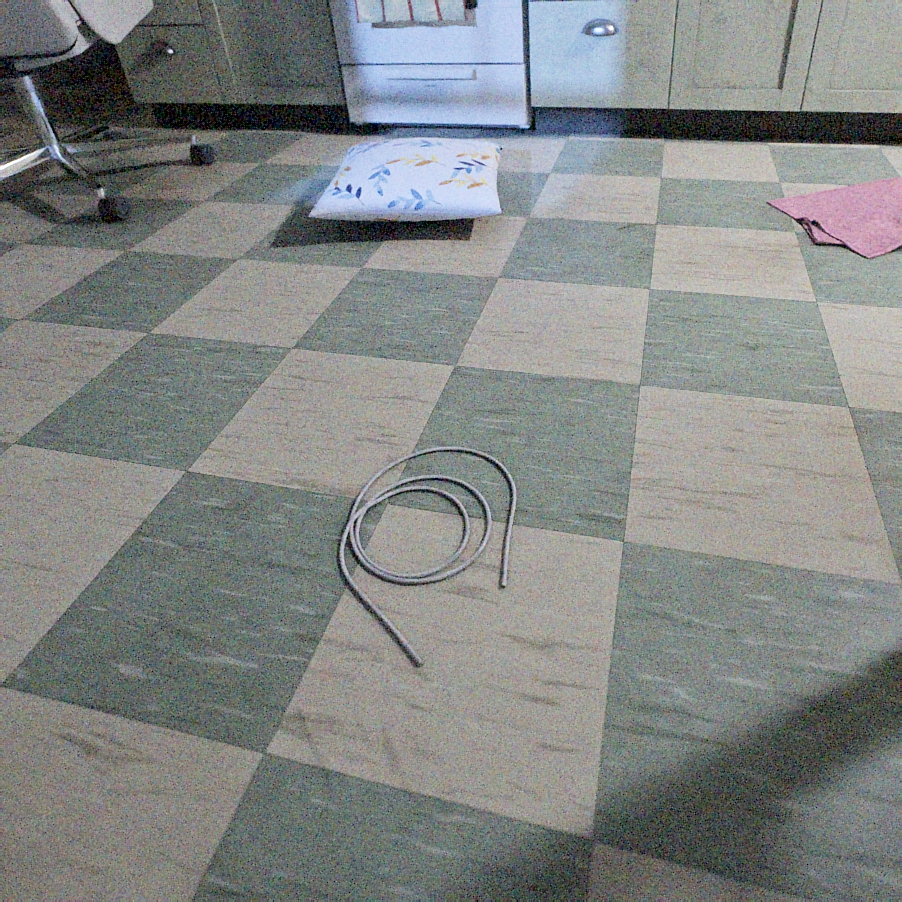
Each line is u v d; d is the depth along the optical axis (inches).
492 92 79.06
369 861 20.77
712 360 41.89
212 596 29.15
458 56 77.62
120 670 26.48
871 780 21.96
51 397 42.14
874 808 21.31
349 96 83.63
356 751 23.49
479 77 78.42
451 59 78.01
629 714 24.08
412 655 26.25
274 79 85.92
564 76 76.80
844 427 36.16
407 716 24.42
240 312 49.96
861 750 22.72
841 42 68.52
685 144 77.69
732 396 38.84
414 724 24.16
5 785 23.22
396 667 26.02
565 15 73.10
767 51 70.61
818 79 70.66
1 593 29.86
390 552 30.70
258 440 37.70
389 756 23.29
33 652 27.35
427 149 61.10
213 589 29.45
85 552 31.55
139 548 31.59
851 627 26.45
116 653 27.11
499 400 39.65
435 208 56.95
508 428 37.49
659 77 74.38
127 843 21.55
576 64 75.73
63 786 23.07
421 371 42.50
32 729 24.75
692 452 35.15
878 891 19.60
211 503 33.82
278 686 25.60
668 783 22.16
